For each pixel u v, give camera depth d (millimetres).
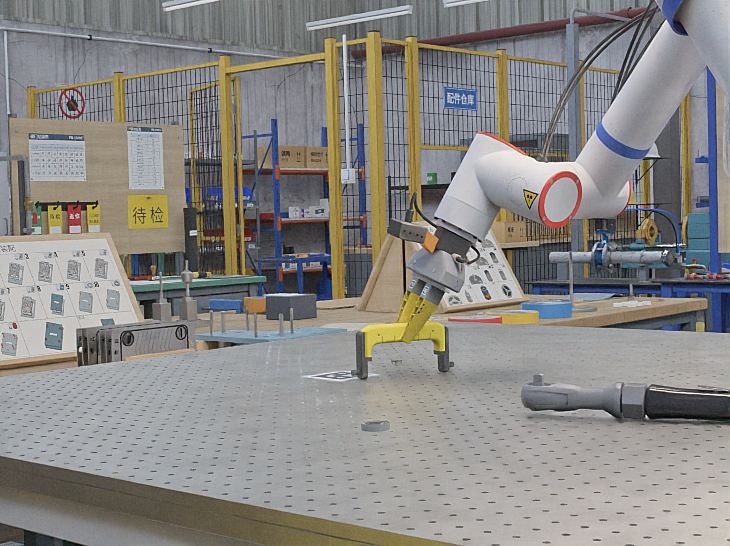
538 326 2445
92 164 5679
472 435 1265
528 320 3488
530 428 1296
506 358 1925
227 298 5632
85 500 1137
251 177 11435
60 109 9851
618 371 1730
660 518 902
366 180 12645
